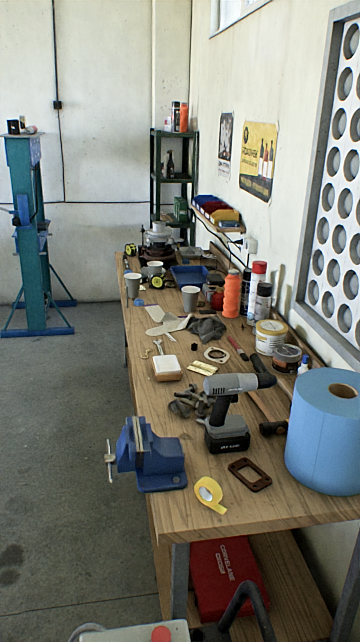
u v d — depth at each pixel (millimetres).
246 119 2418
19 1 3463
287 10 1849
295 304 1885
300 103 1777
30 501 2212
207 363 1762
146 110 3929
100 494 2267
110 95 3835
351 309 1539
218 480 1199
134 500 2237
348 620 1408
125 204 4224
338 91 1562
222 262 2899
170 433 1370
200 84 3410
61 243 4271
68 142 3928
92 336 3857
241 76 2464
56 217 4167
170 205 4168
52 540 2013
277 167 2035
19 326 3996
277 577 1694
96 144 3973
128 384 3193
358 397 1142
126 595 1791
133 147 4034
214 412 1263
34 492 2265
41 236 3562
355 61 1442
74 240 4280
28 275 3614
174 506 1115
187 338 1953
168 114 3852
